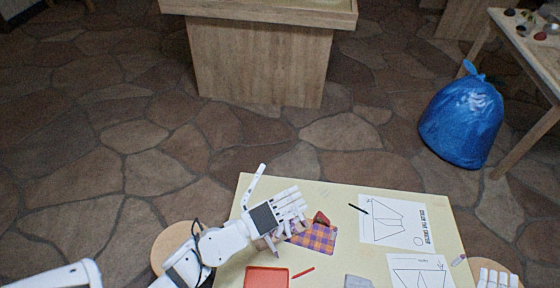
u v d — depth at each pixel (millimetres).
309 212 1230
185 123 2336
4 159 2035
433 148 2185
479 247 1752
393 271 1079
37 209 1802
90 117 2334
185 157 2107
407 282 1055
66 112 2365
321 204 1258
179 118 2366
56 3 3591
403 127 2403
